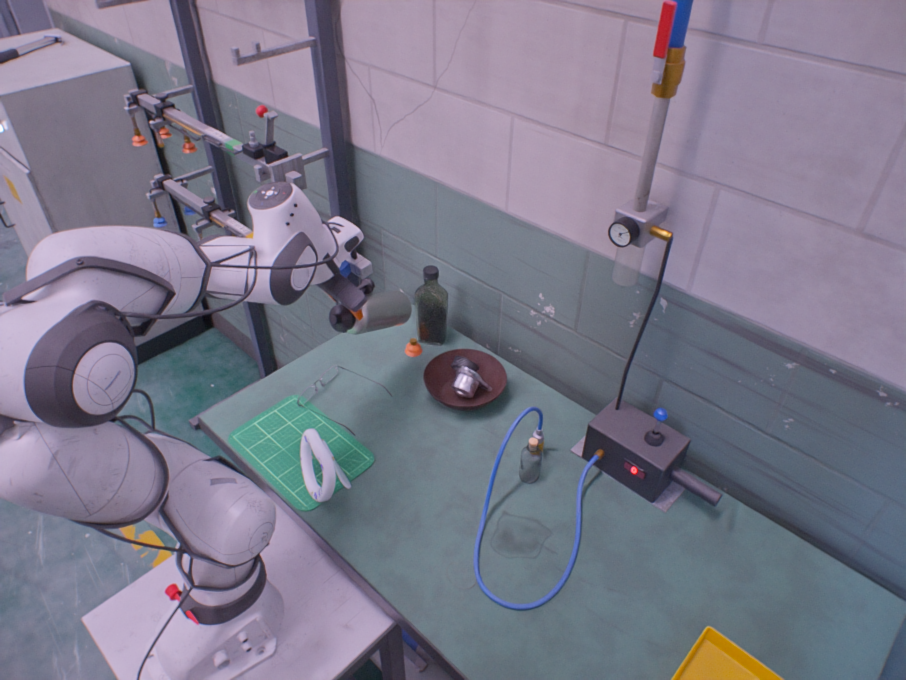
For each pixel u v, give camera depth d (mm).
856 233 886
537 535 1154
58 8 2484
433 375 1429
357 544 1138
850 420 1018
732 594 1071
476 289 1512
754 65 877
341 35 1430
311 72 1567
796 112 868
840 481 1080
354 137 1568
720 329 1105
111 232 692
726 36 885
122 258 679
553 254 1293
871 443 1011
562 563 1112
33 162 2109
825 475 1095
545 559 1118
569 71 1077
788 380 1061
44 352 576
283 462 1272
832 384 1011
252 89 1787
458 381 1378
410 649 1644
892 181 828
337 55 1470
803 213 922
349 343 1551
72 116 2132
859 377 976
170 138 2320
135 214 2434
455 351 1459
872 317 923
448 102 1300
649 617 1040
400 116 1418
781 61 852
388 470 1262
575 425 1355
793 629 1027
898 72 772
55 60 2212
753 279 1021
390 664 1184
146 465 743
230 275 961
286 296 963
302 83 1613
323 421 1355
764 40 855
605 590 1075
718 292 1075
